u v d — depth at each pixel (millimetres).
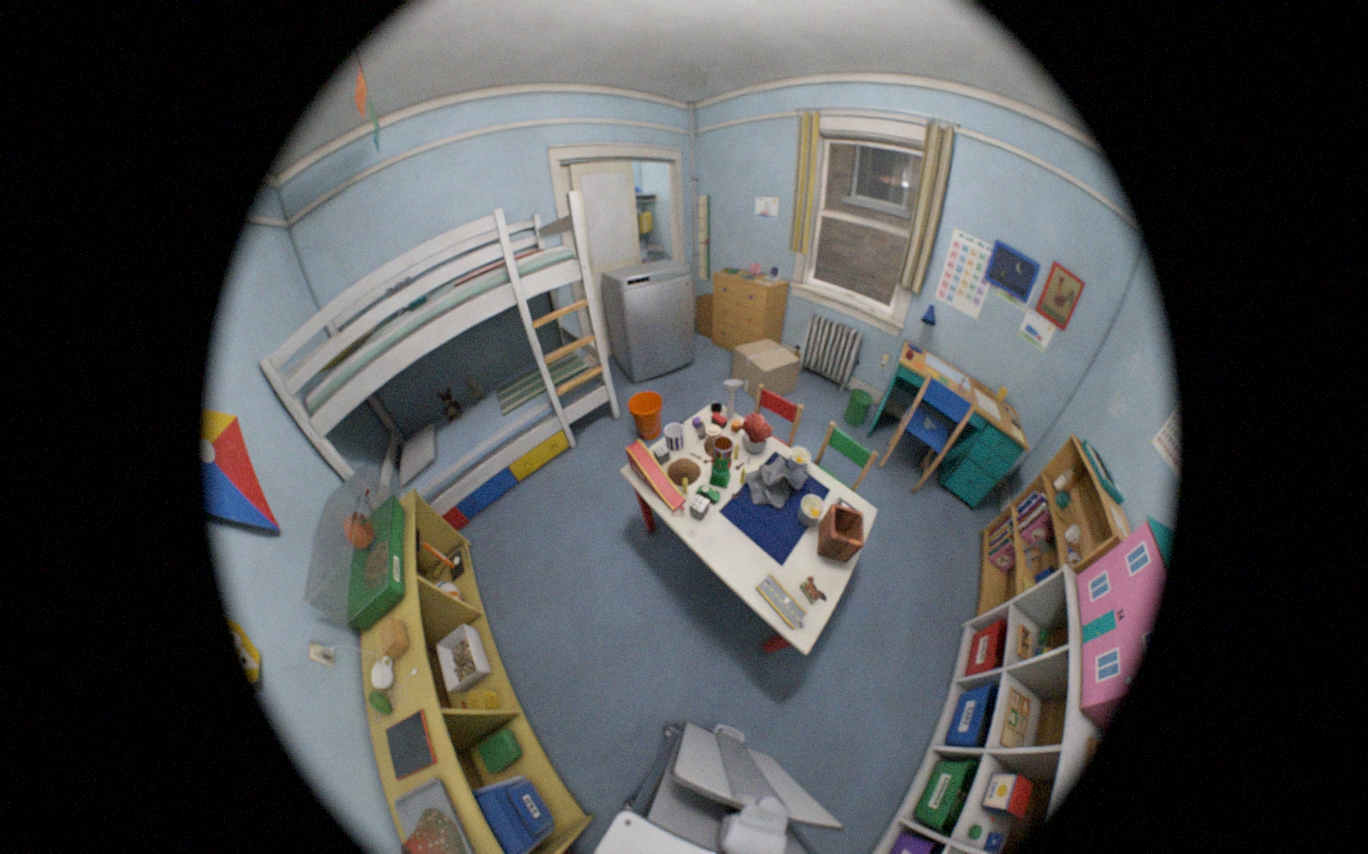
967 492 1335
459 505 1374
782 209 1941
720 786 261
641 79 1145
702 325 3188
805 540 876
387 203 649
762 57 826
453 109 591
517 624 1074
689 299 2260
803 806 228
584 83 1038
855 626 1036
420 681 400
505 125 931
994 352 1131
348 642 329
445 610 819
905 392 1951
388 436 1310
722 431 1275
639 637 1091
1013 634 474
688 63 965
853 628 1031
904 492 1553
